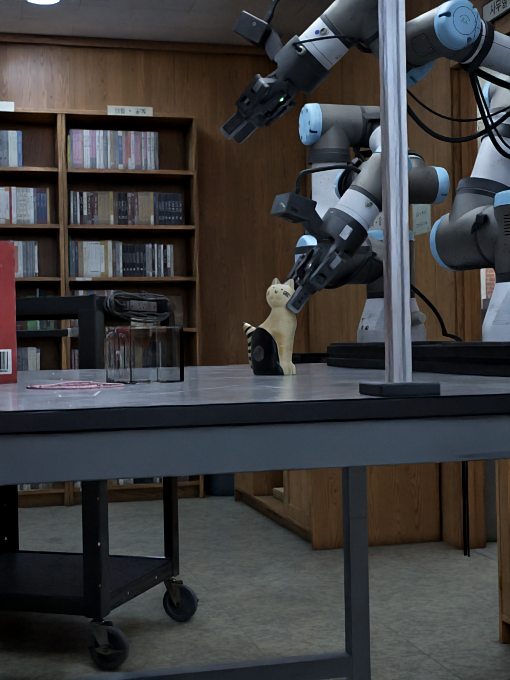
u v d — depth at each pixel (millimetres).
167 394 1084
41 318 3619
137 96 6339
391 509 4632
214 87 6458
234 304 6482
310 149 1882
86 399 1019
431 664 2937
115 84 6306
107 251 6002
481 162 1550
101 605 2943
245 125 1566
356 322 5743
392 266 985
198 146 6431
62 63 6229
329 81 6115
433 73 4699
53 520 5449
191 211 6196
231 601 3685
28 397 1080
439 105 4643
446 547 4552
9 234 6127
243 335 6496
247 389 1159
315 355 5756
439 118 4645
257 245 6521
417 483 4664
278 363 1591
